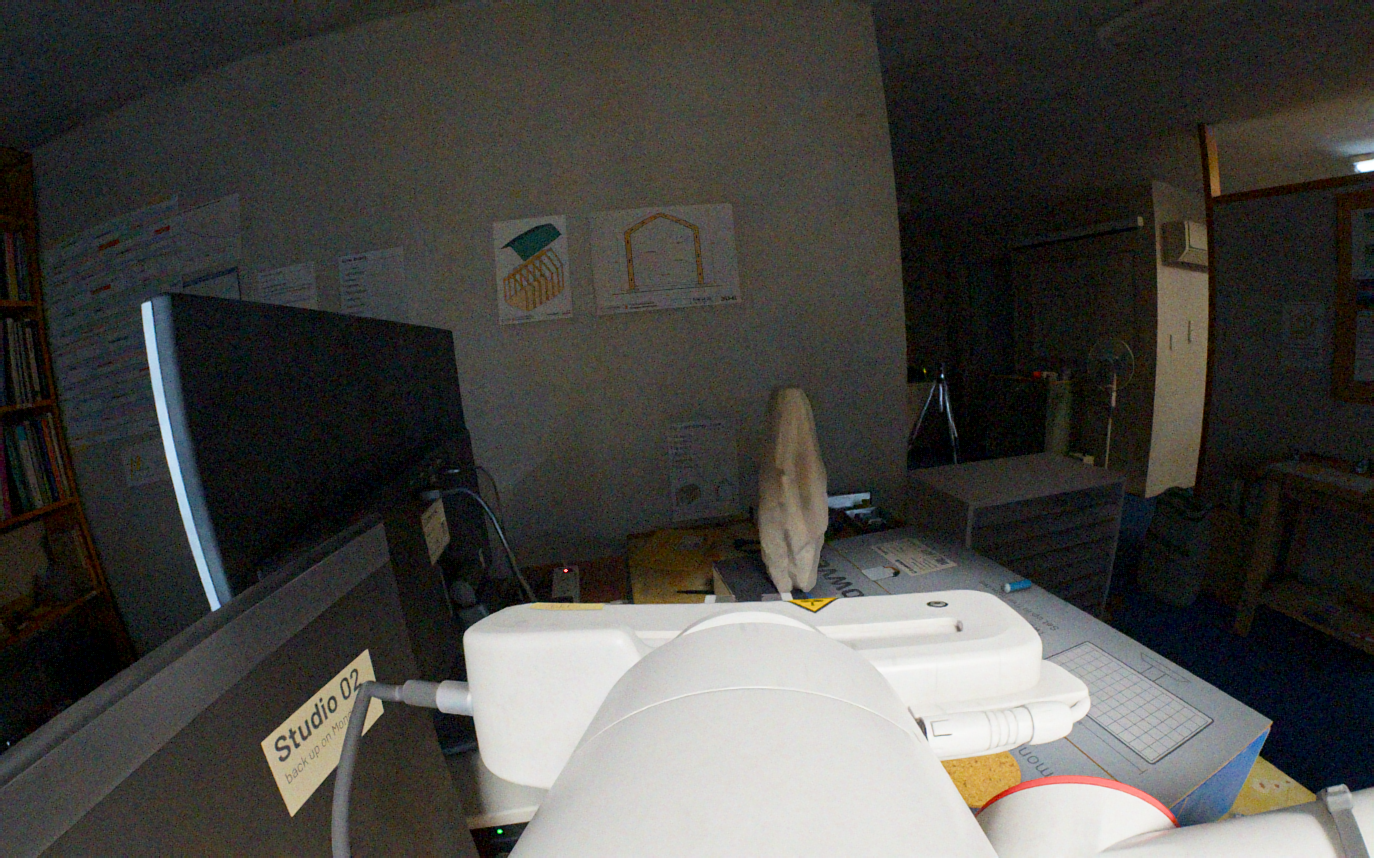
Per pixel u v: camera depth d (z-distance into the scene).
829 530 1.285
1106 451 3.406
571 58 1.259
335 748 0.167
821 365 1.578
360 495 0.407
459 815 0.260
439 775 0.246
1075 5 1.120
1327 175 1.826
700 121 1.357
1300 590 1.445
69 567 1.241
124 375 1.229
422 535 0.508
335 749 0.167
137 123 1.043
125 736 0.083
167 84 1.013
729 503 1.629
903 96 1.999
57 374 1.166
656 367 1.510
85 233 1.085
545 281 1.403
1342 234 1.198
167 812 0.089
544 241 1.379
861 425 1.642
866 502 1.543
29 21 0.547
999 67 1.626
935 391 5.367
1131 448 3.373
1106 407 3.584
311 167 1.213
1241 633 1.565
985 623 0.153
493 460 1.502
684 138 1.363
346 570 0.189
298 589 0.159
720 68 1.323
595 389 1.499
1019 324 4.481
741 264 1.474
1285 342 1.579
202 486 0.218
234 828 0.110
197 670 0.110
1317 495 1.233
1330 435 1.415
